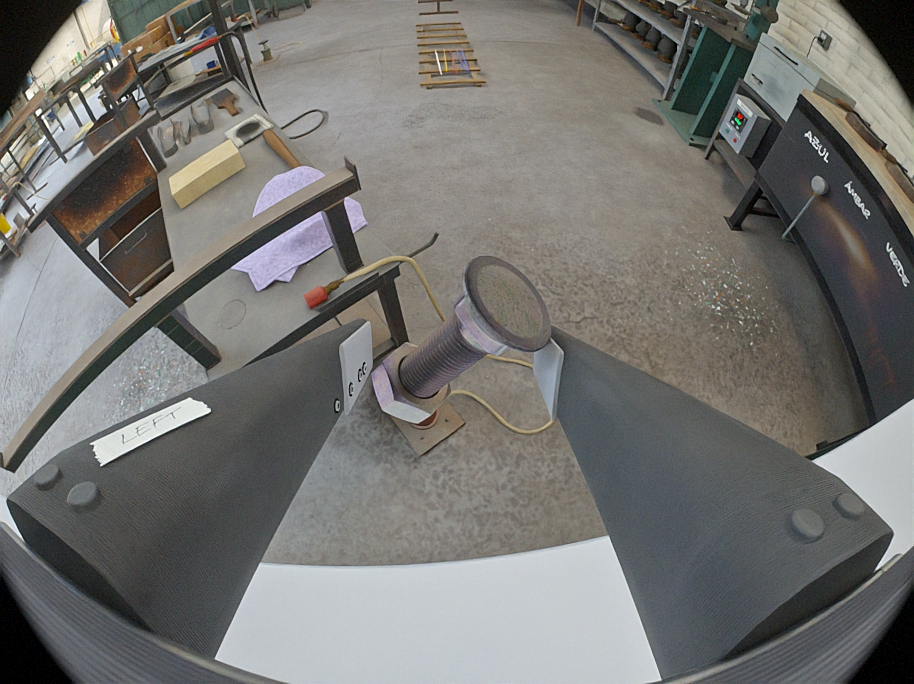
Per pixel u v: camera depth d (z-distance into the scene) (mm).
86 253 945
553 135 1805
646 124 1930
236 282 761
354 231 808
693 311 1342
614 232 1503
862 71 723
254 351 689
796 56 868
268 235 559
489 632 262
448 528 1027
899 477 279
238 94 1201
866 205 718
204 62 2789
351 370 94
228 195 894
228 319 720
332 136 1812
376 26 2716
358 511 1043
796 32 1043
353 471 1095
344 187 591
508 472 1098
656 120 1967
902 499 262
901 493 267
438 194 1583
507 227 1500
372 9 3066
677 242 1495
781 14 1067
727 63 1368
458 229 1493
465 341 98
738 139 1369
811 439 1095
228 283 760
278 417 56
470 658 251
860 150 662
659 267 1430
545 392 100
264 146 989
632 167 1713
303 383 68
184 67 2369
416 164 1678
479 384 1217
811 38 956
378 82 2096
